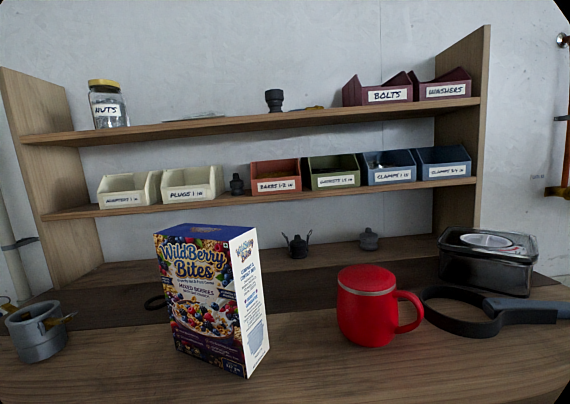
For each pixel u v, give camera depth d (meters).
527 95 0.751
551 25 0.714
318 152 0.767
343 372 0.323
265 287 0.563
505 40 0.720
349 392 0.294
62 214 0.601
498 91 0.746
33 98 0.610
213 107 0.735
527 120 0.765
